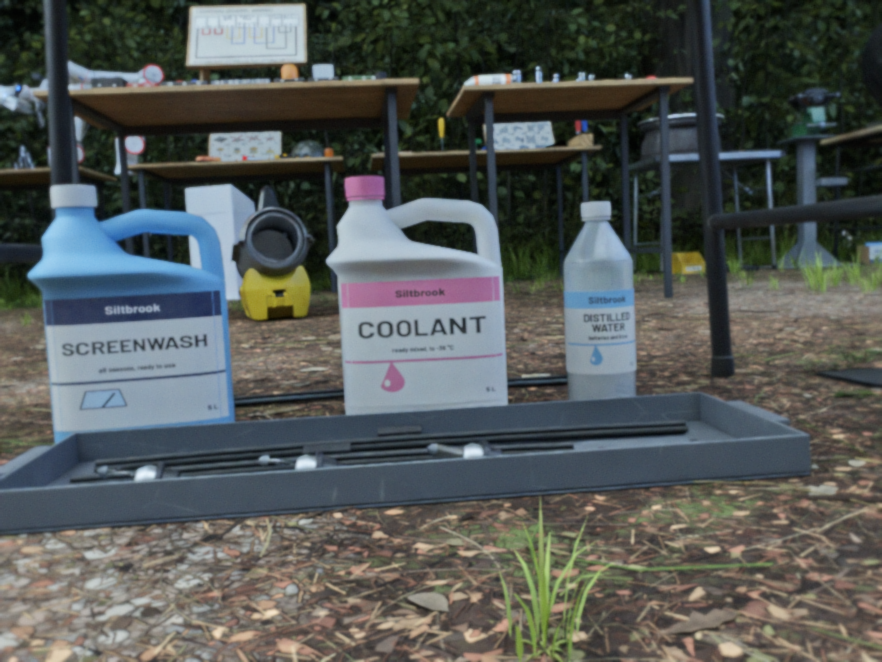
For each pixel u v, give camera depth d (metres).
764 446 0.681
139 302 0.881
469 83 3.000
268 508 0.649
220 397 0.917
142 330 0.884
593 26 6.279
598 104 3.233
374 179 0.959
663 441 0.815
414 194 5.776
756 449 0.681
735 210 5.447
